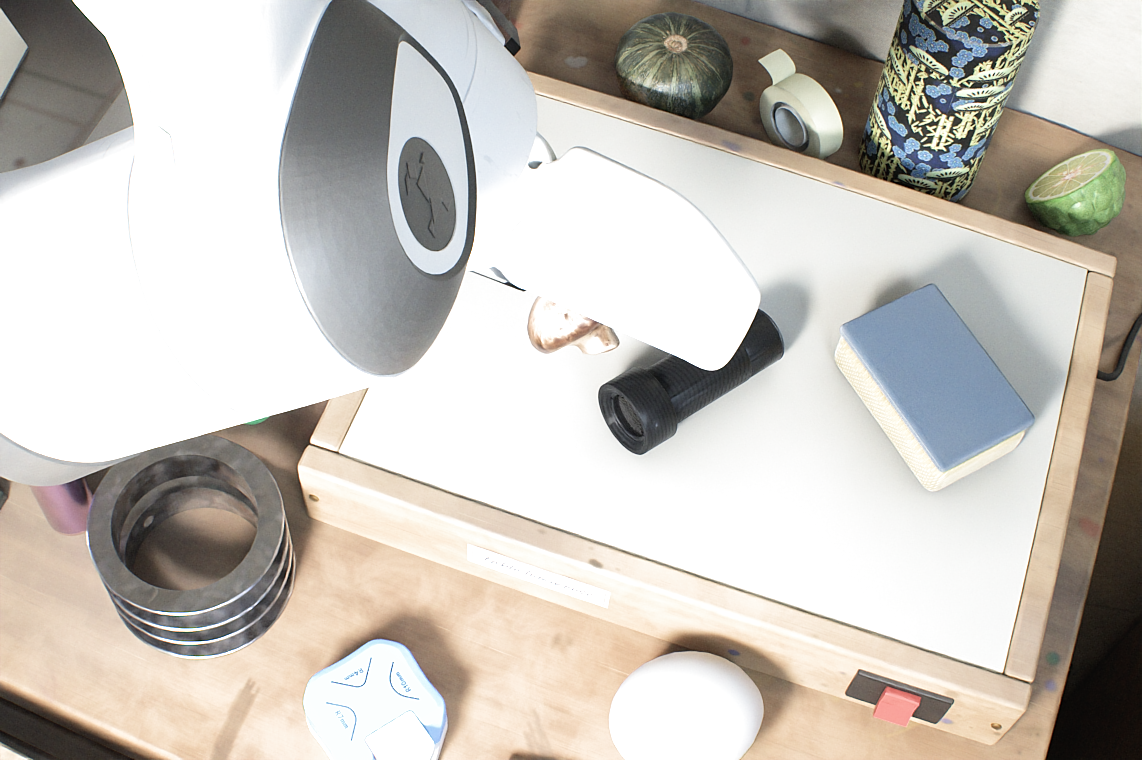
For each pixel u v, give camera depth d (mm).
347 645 812
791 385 839
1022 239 899
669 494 801
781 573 783
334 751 752
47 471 482
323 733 757
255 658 805
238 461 795
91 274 432
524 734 794
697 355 589
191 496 833
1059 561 797
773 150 919
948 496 811
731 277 588
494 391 825
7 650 795
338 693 766
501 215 604
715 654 812
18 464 475
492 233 603
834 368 846
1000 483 817
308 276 416
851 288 874
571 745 793
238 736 782
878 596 779
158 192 426
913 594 781
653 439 787
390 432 809
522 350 839
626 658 819
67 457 477
